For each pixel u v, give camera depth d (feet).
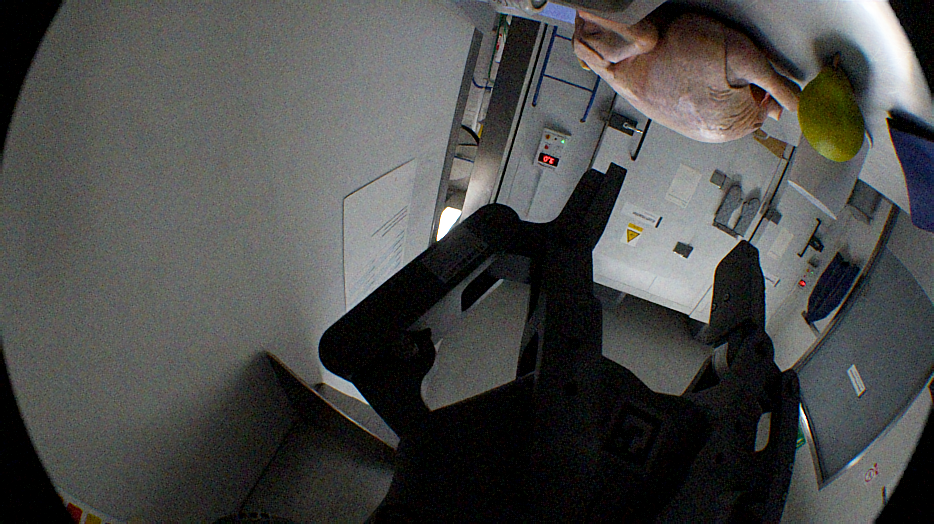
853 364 3.073
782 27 0.273
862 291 3.425
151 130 0.264
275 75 0.505
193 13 0.225
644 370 7.362
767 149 4.948
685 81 0.615
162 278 0.372
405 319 0.199
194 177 0.403
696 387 0.225
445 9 1.126
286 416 0.973
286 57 0.508
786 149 4.681
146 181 0.289
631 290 8.155
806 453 3.404
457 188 16.466
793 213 5.075
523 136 6.823
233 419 0.639
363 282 1.455
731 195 5.774
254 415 0.753
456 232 0.242
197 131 0.371
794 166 0.569
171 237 0.381
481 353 6.897
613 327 8.679
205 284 0.502
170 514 0.262
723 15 0.426
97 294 0.205
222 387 0.591
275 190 0.669
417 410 0.186
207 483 0.471
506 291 9.015
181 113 0.316
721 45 0.466
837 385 3.480
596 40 0.743
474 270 0.224
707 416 0.177
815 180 0.474
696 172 5.746
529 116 6.539
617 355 7.696
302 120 0.667
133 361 0.290
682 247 6.728
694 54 0.534
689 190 6.013
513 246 0.256
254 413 0.752
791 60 0.364
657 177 6.127
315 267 0.987
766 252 5.901
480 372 6.438
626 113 5.631
